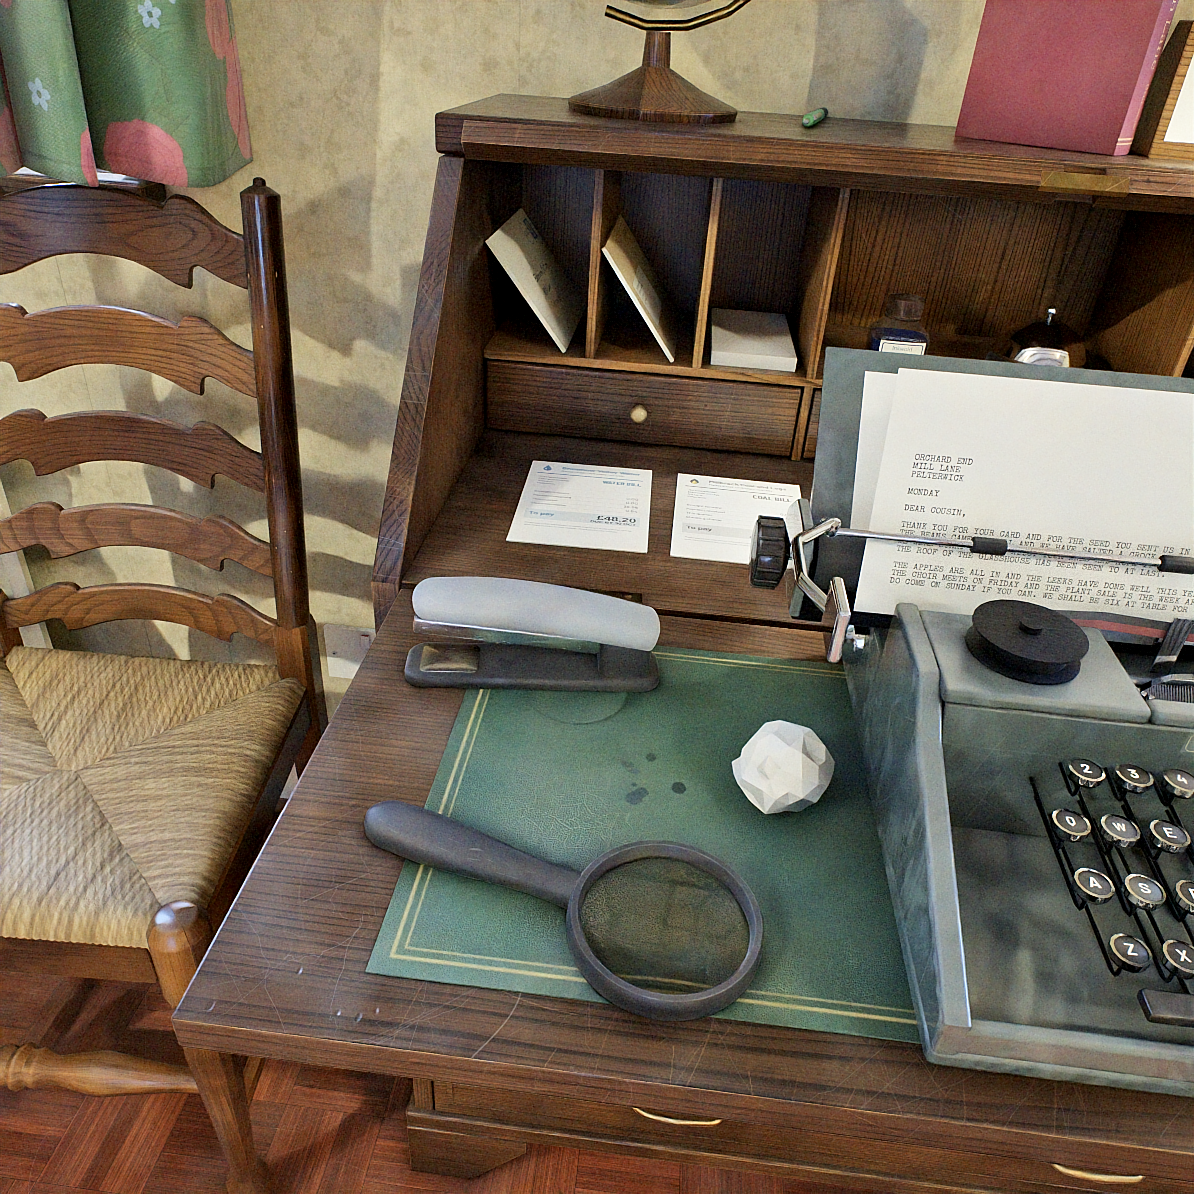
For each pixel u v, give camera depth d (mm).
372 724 503
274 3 892
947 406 436
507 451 825
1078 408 431
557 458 818
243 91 896
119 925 744
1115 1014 357
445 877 418
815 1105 341
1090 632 440
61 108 766
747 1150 939
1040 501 448
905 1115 340
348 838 435
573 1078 348
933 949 349
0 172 794
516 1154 977
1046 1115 342
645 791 470
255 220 829
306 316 1051
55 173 807
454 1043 352
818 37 862
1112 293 893
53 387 1130
